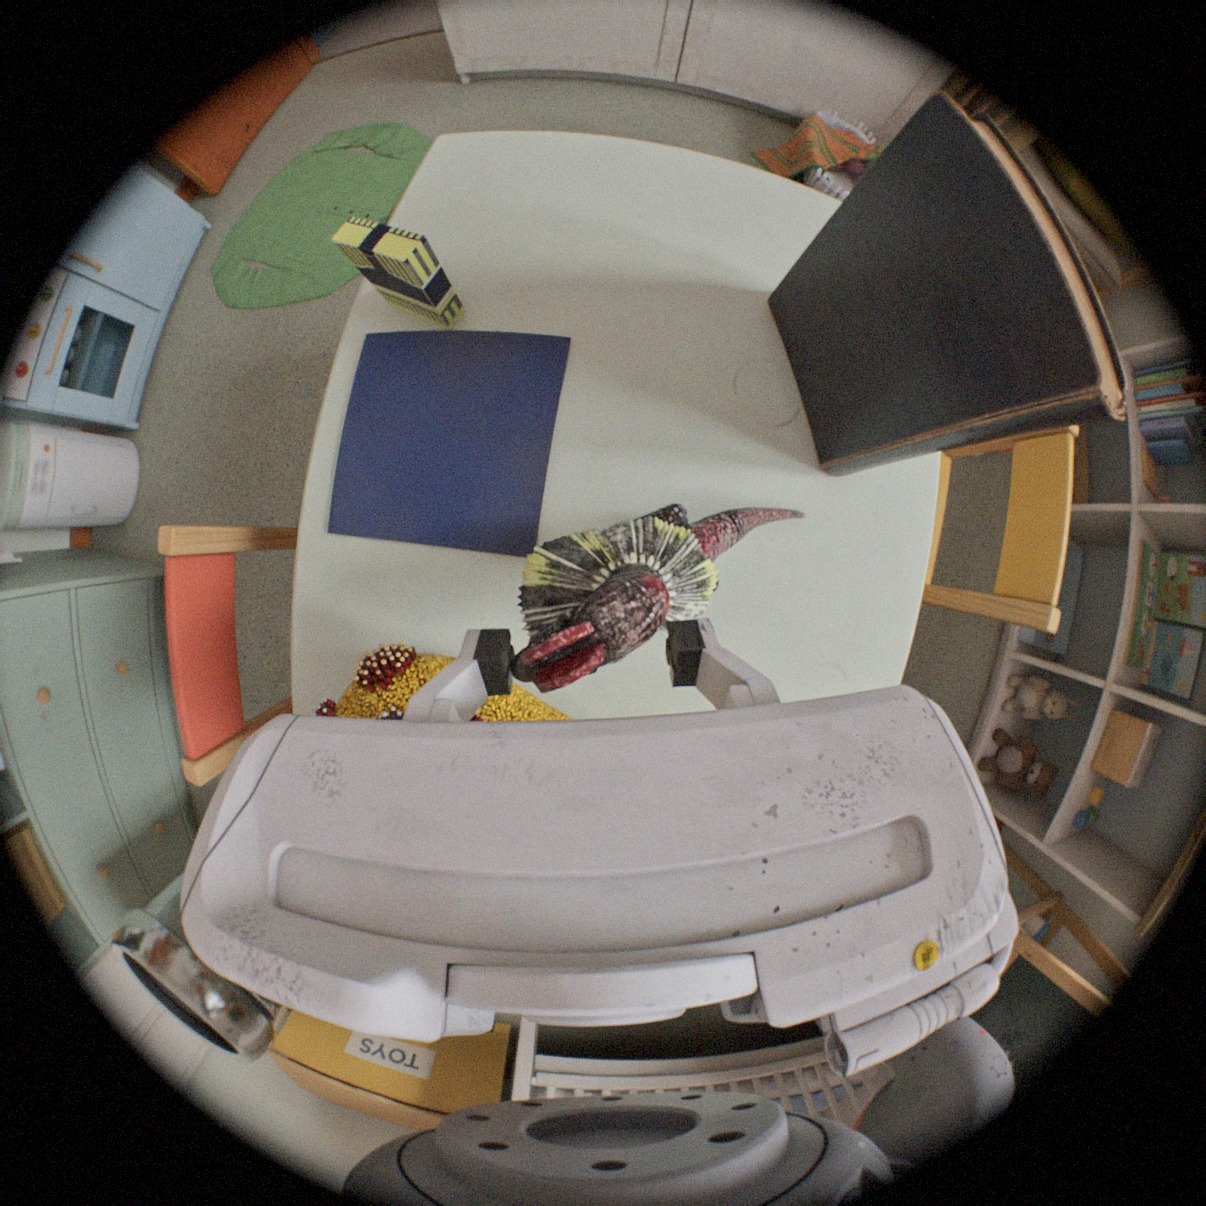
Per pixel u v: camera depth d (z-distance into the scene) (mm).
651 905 64
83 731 450
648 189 234
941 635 828
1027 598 318
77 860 334
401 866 68
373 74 497
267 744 85
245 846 61
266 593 767
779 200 236
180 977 245
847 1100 706
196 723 288
